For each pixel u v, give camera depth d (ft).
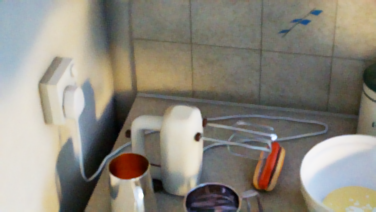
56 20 4.314
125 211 4.432
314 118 5.354
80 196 5.110
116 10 5.205
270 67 5.229
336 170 4.658
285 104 5.402
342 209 4.499
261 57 5.191
